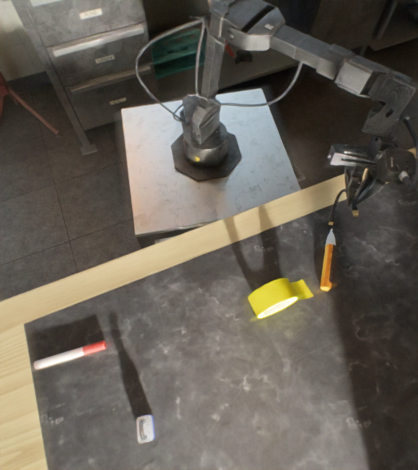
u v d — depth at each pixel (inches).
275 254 29.74
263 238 30.48
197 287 28.51
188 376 25.35
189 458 22.99
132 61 63.59
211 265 29.39
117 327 27.13
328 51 21.40
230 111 42.40
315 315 27.23
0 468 22.99
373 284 28.30
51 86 89.66
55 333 27.01
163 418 24.12
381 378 25.00
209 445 23.31
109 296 28.32
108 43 59.08
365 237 30.31
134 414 24.28
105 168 76.83
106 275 29.21
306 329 26.74
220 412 24.22
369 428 23.56
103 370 25.67
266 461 22.82
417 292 27.91
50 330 27.13
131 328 27.07
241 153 39.29
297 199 32.33
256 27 22.42
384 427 23.57
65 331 27.07
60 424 24.09
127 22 57.38
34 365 25.31
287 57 82.21
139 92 69.87
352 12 73.86
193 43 78.82
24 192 74.27
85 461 23.04
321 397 24.51
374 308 27.38
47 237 69.05
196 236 30.75
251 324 27.01
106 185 74.67
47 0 49.51
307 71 90.30
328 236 29.72
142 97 71.18
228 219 31.49
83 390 25.07
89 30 56.11
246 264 29.37
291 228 30.88
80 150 79.41
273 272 28.98
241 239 30.51
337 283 28.41
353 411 24.06
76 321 27.42
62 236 69.09
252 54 82.99
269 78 89.36
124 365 25.80
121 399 24.74
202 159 36.70
